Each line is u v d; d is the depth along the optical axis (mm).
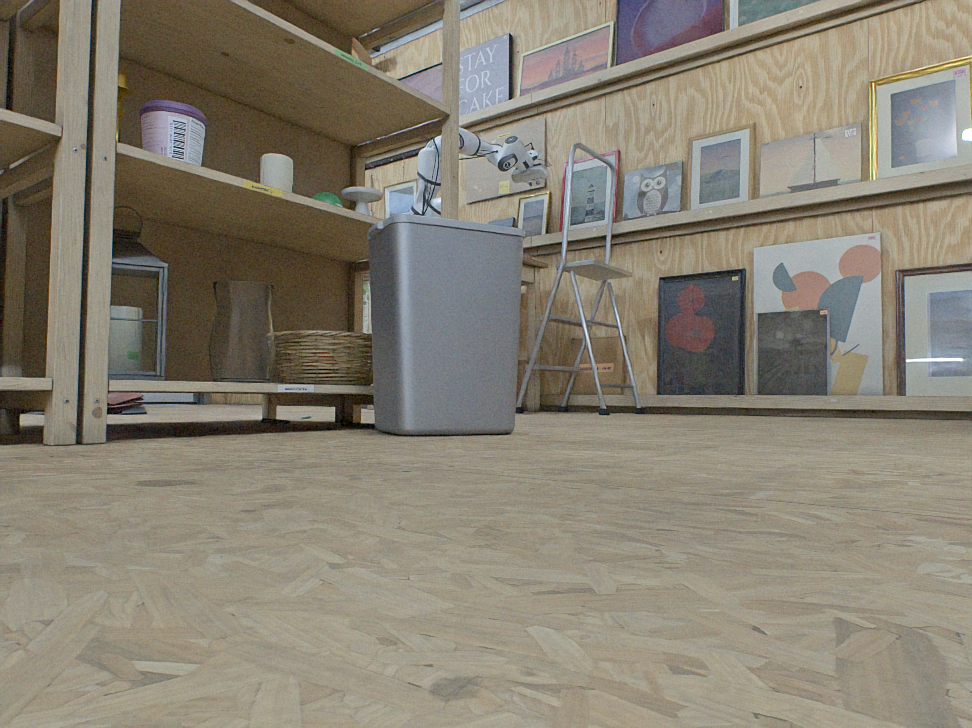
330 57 1455
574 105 3713
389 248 1324
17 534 371
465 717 163
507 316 1383
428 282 1310
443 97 1764
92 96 1061
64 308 1013
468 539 366
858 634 222
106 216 1064
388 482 606
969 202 2614
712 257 3214
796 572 301
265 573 294
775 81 3072
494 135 4021
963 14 2651
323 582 280
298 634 219
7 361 1260
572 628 226
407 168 4476
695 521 424
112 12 1079
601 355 3505
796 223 2992
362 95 1638
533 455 897
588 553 335
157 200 1346
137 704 169
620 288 3498
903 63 2768
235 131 1680
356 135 1889
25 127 982
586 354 3560
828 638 218
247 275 1697
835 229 2896
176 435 1284
